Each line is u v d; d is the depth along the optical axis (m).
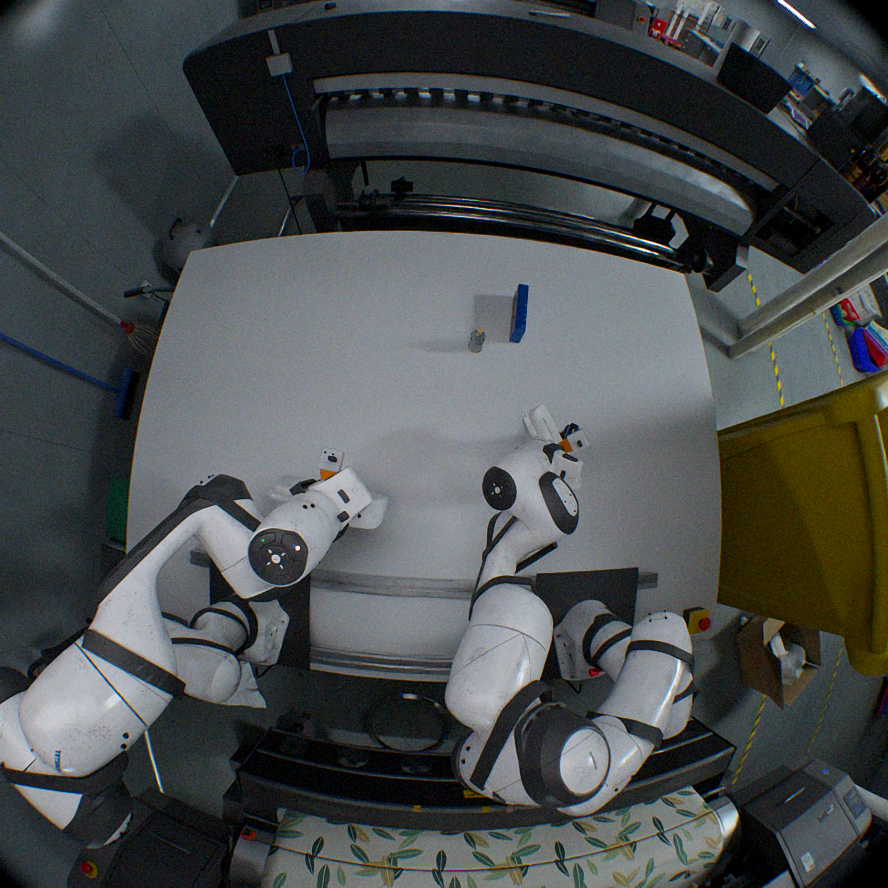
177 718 1.326
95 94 0.597
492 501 0.554
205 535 0.376
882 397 0.364
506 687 0.304
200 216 1.809
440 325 0.948
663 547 0.833
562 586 0.774
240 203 1.985
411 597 0.813
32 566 0.830
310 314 0.955
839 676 1.253
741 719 1.296
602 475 0.872
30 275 0.726
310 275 0.983
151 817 0.450
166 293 1.696
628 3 0.872
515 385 0.916
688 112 0.599
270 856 0.495
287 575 0.350
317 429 0.891
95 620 0.208
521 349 0.937
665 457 0.882
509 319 0.954
